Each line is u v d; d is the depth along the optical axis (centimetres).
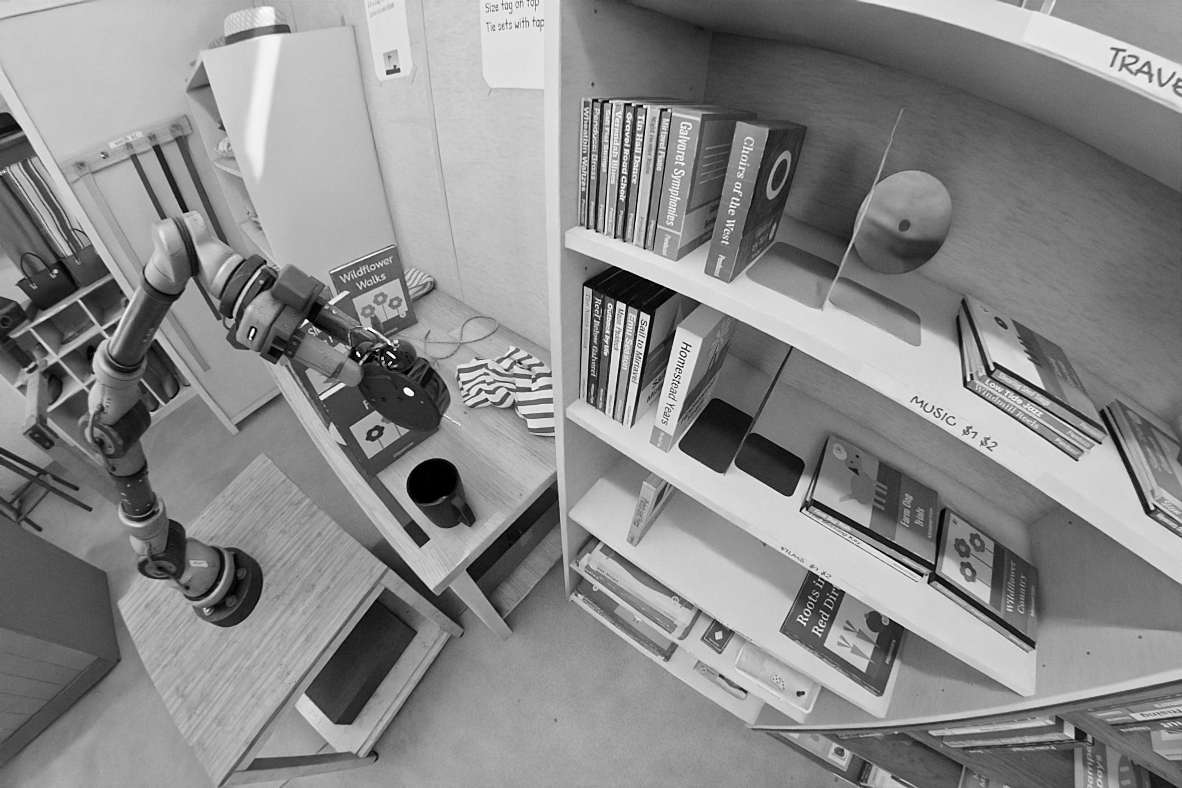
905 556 37.3
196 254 24.8
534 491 73.0
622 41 27.8
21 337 100.4
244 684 49.2
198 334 135.1
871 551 40.2
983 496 45.6
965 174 29.1
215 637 53.6
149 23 63.1
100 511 125.1
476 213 88.0
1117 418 20.5
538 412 79.9
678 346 39.2
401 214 110.8
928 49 16.3
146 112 78.2
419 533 64.8
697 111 24.0
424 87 72.1
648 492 58.7
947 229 30.9
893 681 53.1
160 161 89.1
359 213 105.7
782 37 30.3
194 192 107.8
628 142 28.4
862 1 12.5
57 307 102.5
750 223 27.6
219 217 121.6
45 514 115.0
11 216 75.3
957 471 47.2
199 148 101.0
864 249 35.1
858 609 62.2
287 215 87.4
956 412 21.8
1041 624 30.3
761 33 30.9
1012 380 20.3
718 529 77.0
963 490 46.6
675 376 41.9
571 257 39.3
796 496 46.6
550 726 101.3
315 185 89.6
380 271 90.6
